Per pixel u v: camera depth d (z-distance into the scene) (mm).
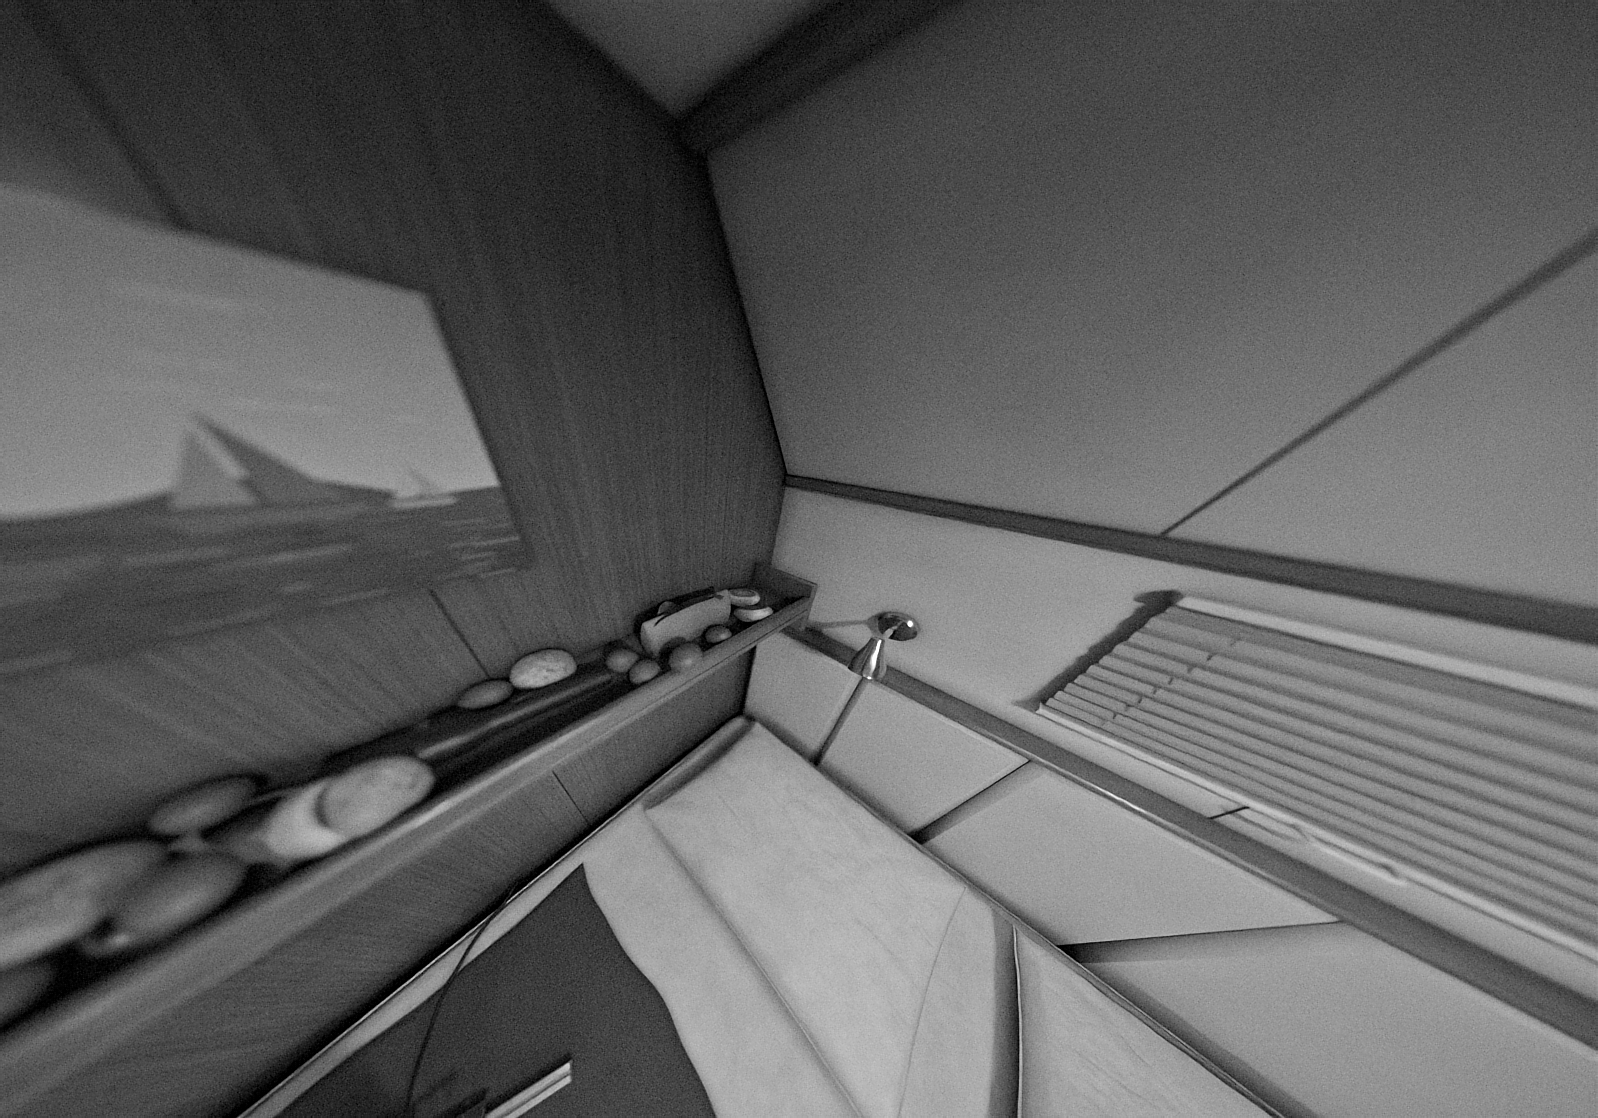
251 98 161
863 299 322
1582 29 122
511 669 431
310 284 190
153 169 154
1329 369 212
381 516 260
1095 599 429
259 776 299
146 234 154
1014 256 245
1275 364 222
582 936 600
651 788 866
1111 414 293
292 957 415
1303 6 140
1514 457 203
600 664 489
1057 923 624
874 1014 493
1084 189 206
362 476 242
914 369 351
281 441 209
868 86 217
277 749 298
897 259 283
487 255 240
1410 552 263
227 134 162
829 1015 490
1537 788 276
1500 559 241
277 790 302
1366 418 221
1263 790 389
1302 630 314
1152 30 159
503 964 563
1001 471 396
